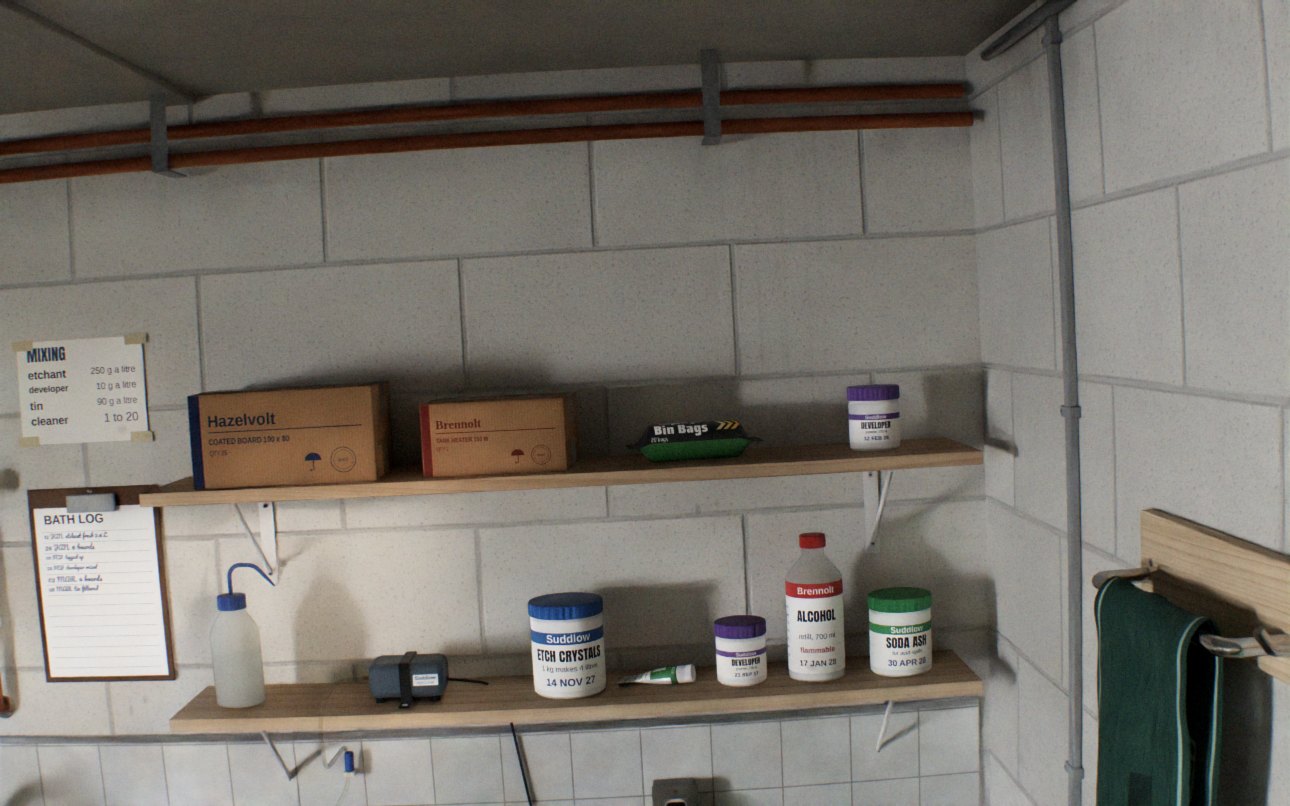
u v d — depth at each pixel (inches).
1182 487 50.39
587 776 80.61
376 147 74.62
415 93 78.38
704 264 79.35
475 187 78.77
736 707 73.26
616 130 74.86
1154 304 52.35
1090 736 62.21
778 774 80.88
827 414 80.01
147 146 78.14
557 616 74.28
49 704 79.87
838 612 75.57
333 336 79.06
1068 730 65.61
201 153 74.45
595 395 79.62
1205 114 46.14
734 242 79.32
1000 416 76.41
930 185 79.40
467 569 80.01
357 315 79.02
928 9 66.12
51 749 79.75
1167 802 43.62
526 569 80.09
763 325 79.63
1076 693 63.26
